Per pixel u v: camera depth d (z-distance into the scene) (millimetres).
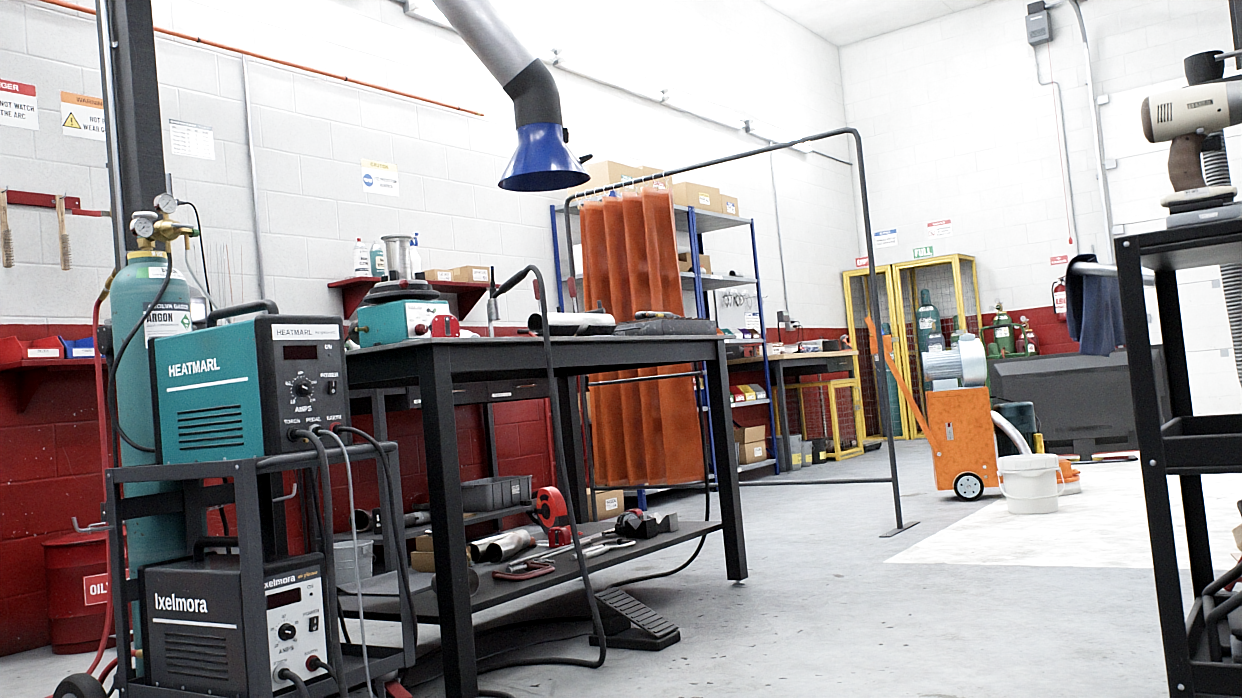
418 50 5510
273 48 4717
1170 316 1883
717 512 5577
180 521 2383
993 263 9913
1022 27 9728
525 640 2984
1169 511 1480
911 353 10314
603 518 5713
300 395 2100
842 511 5137
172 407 2249
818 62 10291
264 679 1932
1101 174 9234
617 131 7064
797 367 8402
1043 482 4460
